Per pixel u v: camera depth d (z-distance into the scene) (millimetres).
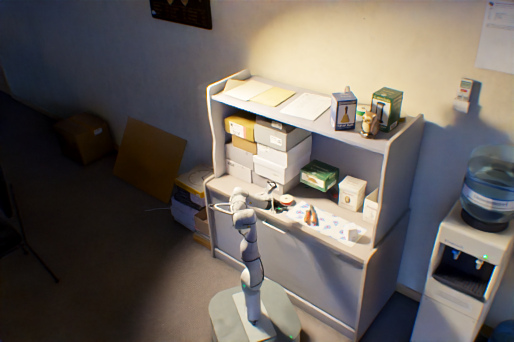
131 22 3557
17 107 5809
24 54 5193
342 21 2352
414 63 2203
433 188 2456
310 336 2720
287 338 2369
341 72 2498
